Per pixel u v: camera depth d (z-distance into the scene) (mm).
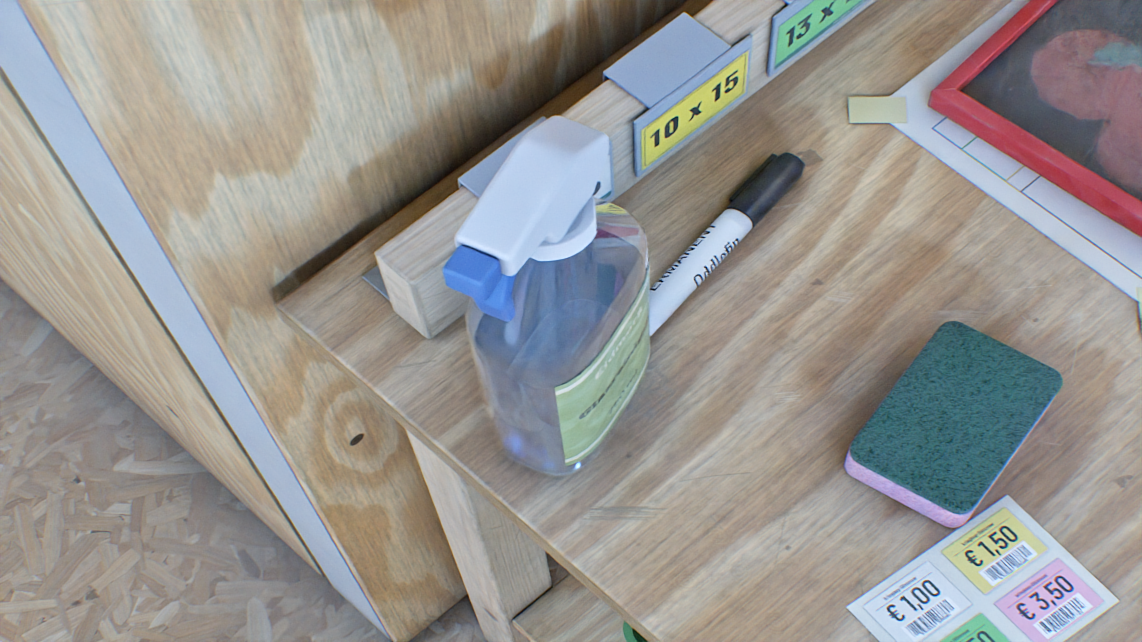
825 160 1030
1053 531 934
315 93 896
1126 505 939
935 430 926
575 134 734
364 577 1499
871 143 1034
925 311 989
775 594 926
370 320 998
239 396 1156
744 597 925
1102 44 1046
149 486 1809
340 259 1014
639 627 928
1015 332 982
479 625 1739
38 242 1351
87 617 1755
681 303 987
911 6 1071
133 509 1800
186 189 880
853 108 1042
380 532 1443
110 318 1384
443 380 981
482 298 712
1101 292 990
